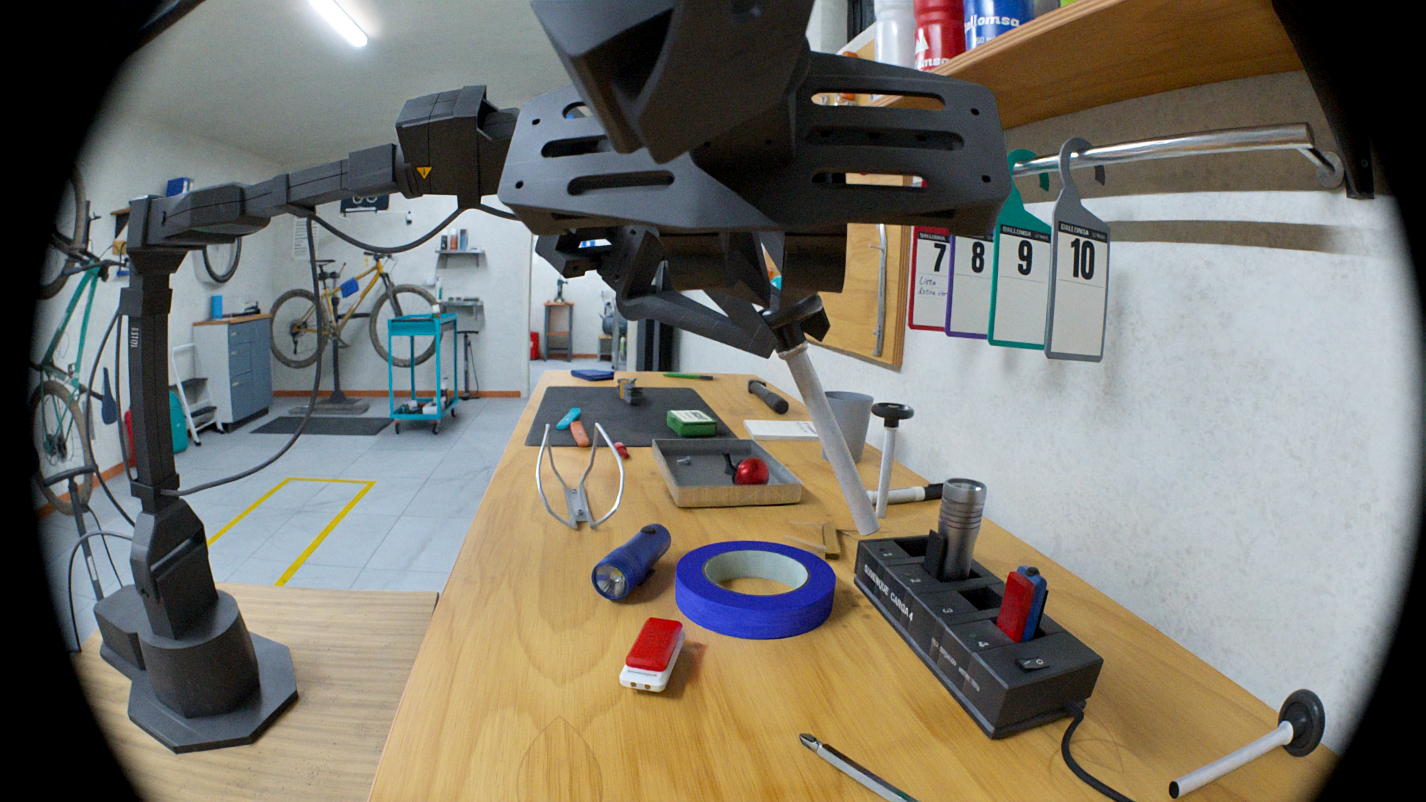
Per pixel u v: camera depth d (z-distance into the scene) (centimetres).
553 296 874.0
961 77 48.8
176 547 39.9
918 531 62.5
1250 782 21.0
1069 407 56.1
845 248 19.2
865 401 83.8
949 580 42.4
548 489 69.3
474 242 550.2
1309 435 28.5
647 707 33.3
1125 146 36.8
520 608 43.1
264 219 35.9
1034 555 56.2
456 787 24.5
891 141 17.7
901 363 92.1
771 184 16.3
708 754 29.6
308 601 61.1
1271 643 29.7
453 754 26.8
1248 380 34.3
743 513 66.0
